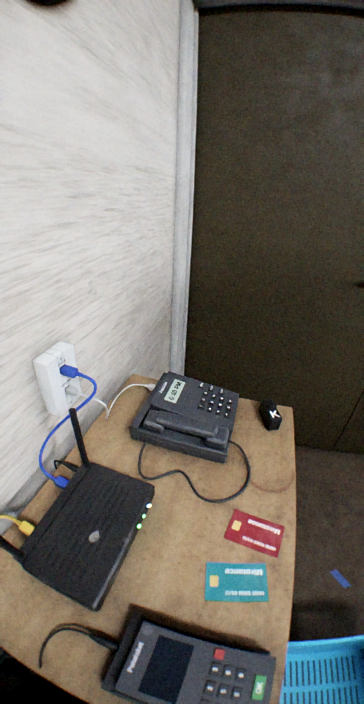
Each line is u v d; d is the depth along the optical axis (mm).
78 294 488
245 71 738
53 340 438
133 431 483
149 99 587
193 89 805
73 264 458
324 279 951
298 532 862
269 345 1140
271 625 198
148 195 703
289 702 310
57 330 444
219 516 350
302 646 342
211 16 670
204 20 685
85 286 505
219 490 393
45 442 408
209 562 283
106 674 150
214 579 261
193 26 685
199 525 337
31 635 177
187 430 456
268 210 928
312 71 662
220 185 950
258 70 722
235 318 1147
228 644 173
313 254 931
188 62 714
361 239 842
